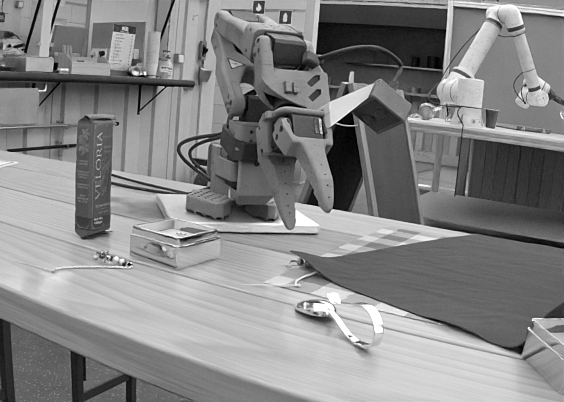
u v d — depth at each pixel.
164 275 0.496
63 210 0.694
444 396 0.323
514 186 4.941
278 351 0.370
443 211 4.105
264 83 0.560
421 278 0.539
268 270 0.536
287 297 0.470
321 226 0.729
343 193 2.875
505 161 4.955
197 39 4.603
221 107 6.749
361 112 0.594
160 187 0.879
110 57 3.676
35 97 3.046
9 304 0.429
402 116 0.579
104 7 4.428
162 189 0.883
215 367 0.343
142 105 4.209
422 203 4.355
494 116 3.806
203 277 0.501
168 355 0.357
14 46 5.098
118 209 0.726
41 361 1.974
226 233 0.656
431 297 0.487
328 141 0.544
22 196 0.750
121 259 0.506
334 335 0.402
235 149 0.631
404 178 2.740
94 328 0.386
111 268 0.499
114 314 0.403
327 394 0.319
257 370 0.342
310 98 0.572
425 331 0.419
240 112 0.632
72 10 6.517
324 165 0.525
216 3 4.688
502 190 4.994
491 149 5.001
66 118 3.609
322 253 0.608
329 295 0.417
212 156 0.733
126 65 3.823
